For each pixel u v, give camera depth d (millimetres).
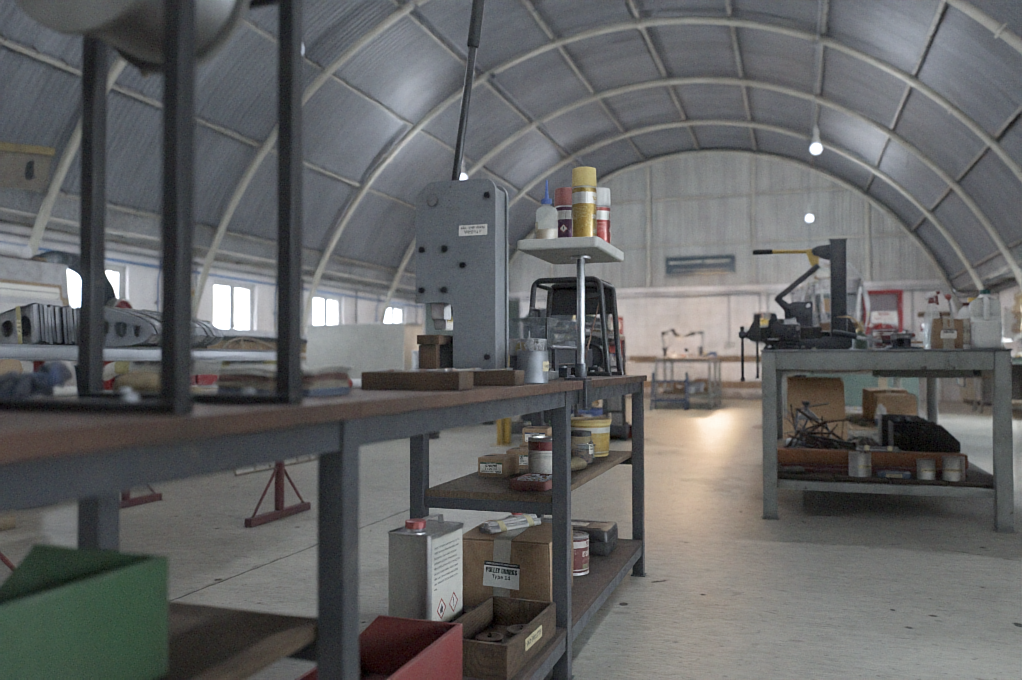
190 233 787
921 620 2554
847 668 2155
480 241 1917
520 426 8386
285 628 1051
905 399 7412
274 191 10854
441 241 1948
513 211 17562
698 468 6204
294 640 1016
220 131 9283
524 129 14039
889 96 11275
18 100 7229
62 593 772
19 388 991
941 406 14744
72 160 8037
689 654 2259
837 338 4948
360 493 5041
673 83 13279
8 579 973
